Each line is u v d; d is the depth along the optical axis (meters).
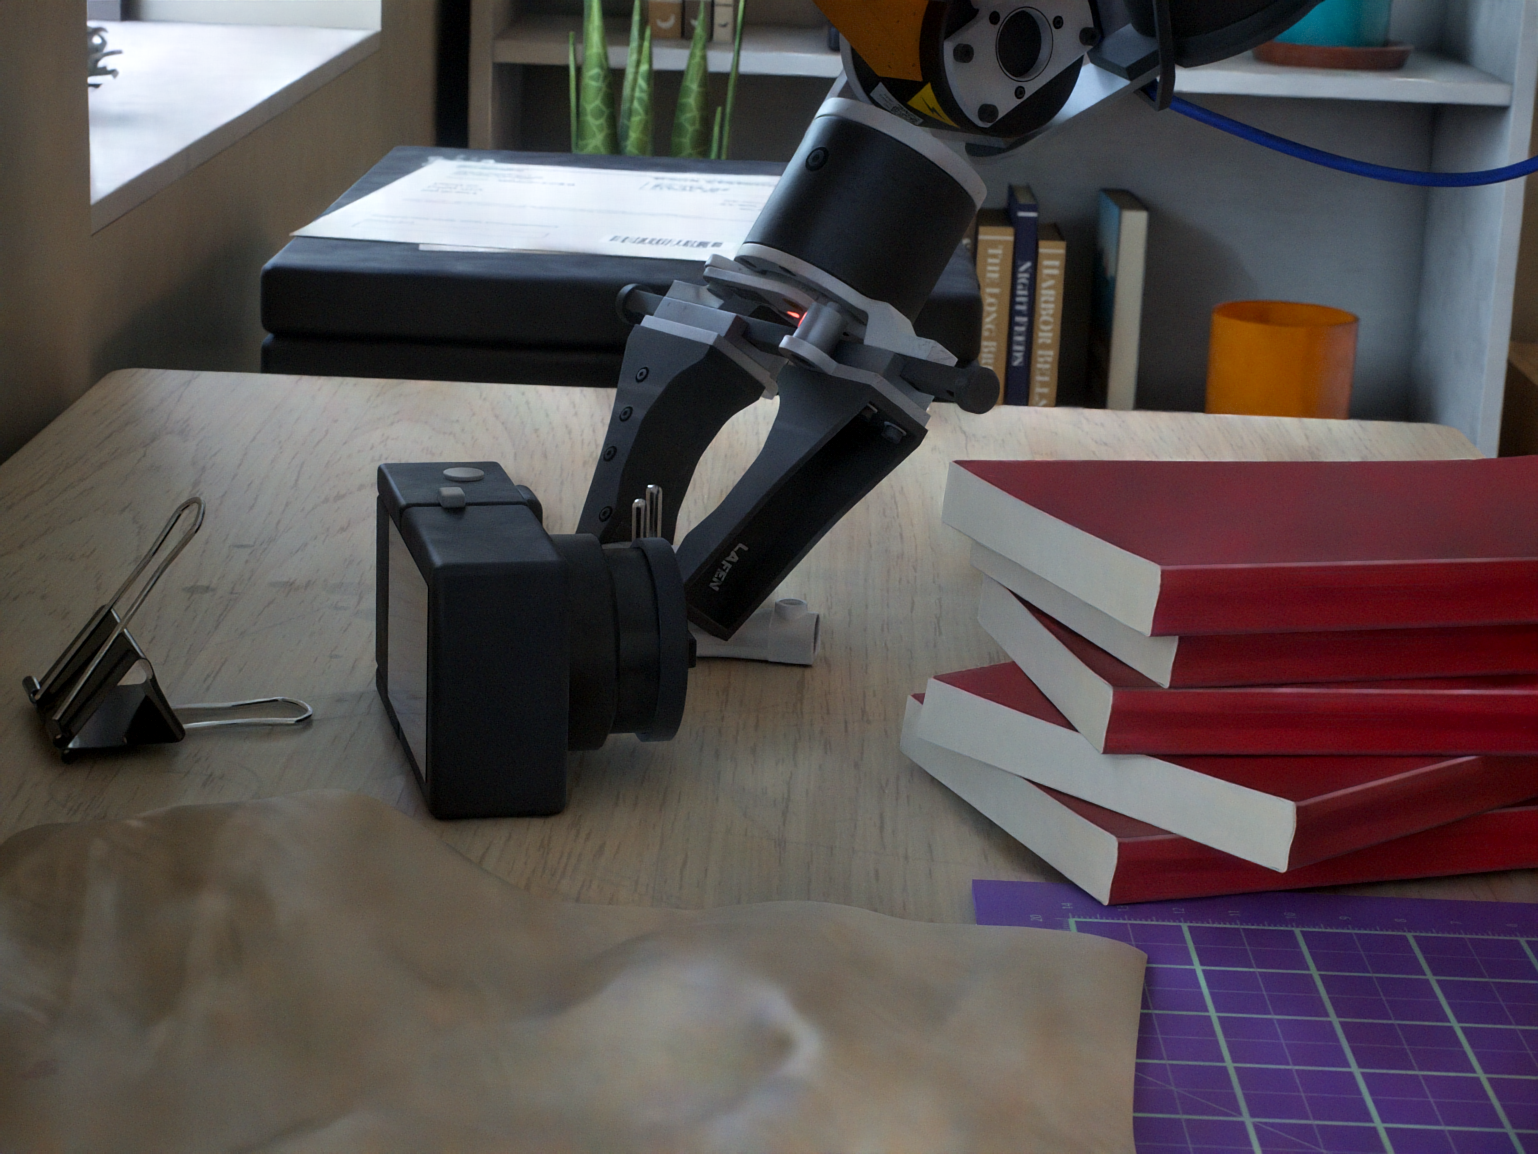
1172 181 2.784
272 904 0.620
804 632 0.867
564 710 0.730
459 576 0.714
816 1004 0.583
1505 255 2.503
